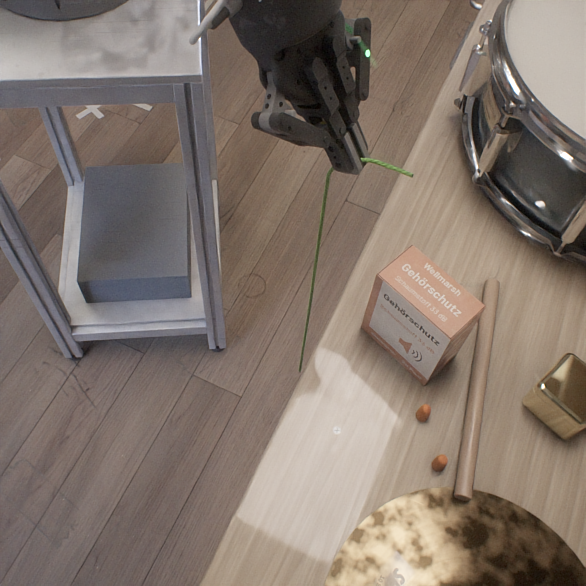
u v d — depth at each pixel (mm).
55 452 1548
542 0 775
